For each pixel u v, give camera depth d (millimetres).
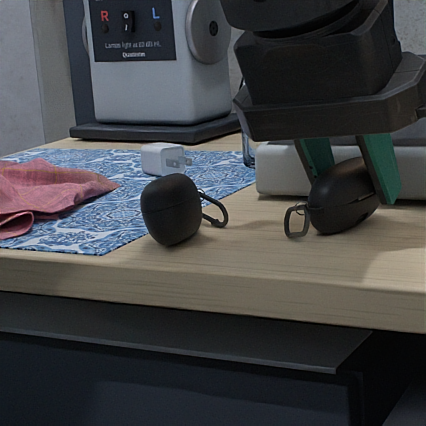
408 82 554
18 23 3055
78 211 730
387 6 564
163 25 998
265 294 544
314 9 526
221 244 612
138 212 711
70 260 606
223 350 659
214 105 1036
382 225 627
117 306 767
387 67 562
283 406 615
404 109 558
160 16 998
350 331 675
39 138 3121
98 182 819
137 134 1023
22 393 720
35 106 3099
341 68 554
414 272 527
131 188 798
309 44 548
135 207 728
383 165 604
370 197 617
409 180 666
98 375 681
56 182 795
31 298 804
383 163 604
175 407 656
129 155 954
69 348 691
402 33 1103
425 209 659
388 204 616
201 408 646
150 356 664
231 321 713
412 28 1096
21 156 998
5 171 777
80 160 948
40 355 703
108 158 946
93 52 1061
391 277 521
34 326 736
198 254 594
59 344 700
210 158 903
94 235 655
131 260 593
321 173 608
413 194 666
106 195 778
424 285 504
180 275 568
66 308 772
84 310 764
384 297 510
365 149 592
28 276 624
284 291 538
